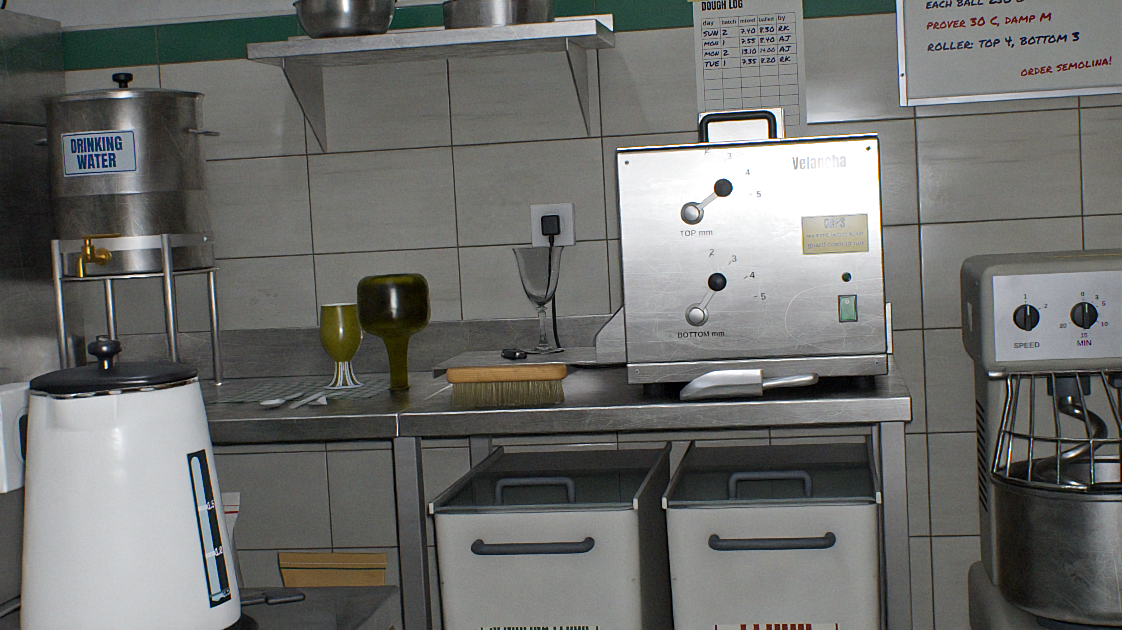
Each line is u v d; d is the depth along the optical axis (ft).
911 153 10.249
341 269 10.895
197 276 11.058
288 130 10.875
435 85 10.694
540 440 10.775
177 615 3.717
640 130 10.506
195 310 11.080
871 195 8.444
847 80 10.275
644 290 8.670
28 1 11.112
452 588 8.692
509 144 10.647
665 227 8.626
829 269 8.509
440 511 8.785
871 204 8.448
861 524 8.315
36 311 10.470
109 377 3.739
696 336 8.647
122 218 9.795
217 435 8.768
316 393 9.545
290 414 8.794
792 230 8.522
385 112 10.761
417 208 10.779
